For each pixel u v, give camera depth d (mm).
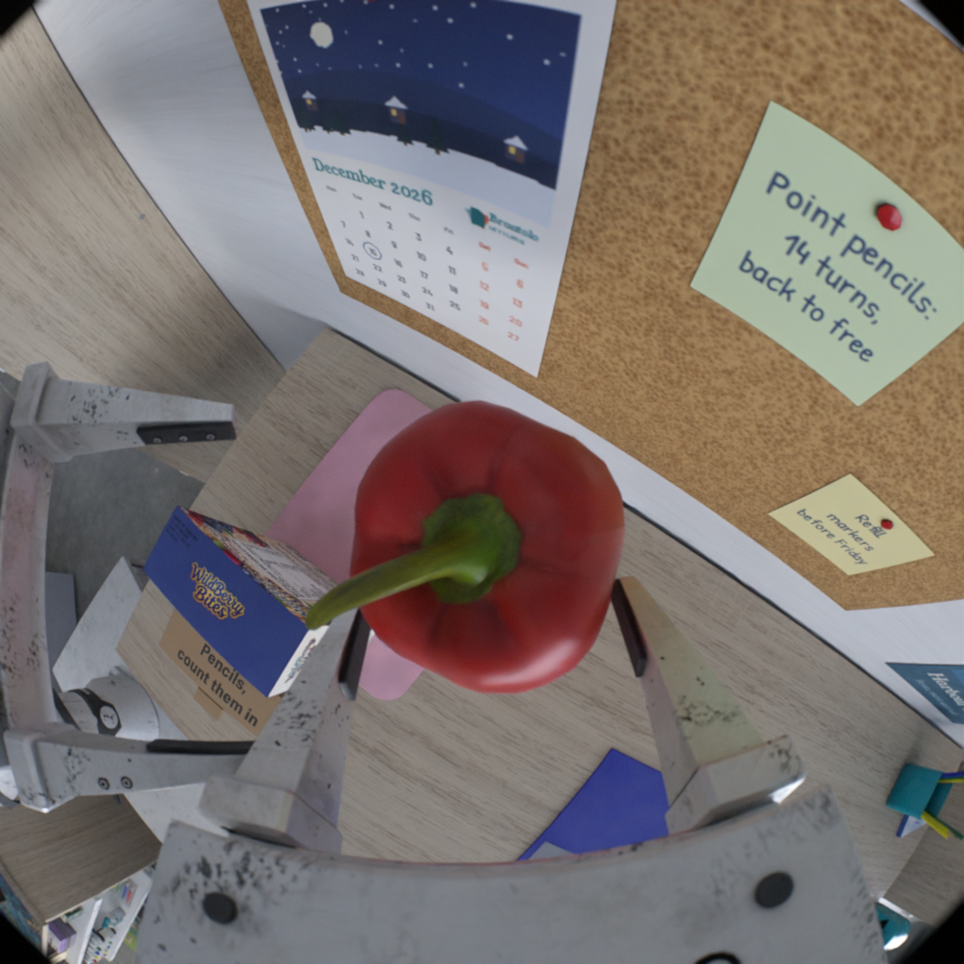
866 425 152
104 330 532
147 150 325
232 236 450
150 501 1431
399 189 221
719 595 432
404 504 117
